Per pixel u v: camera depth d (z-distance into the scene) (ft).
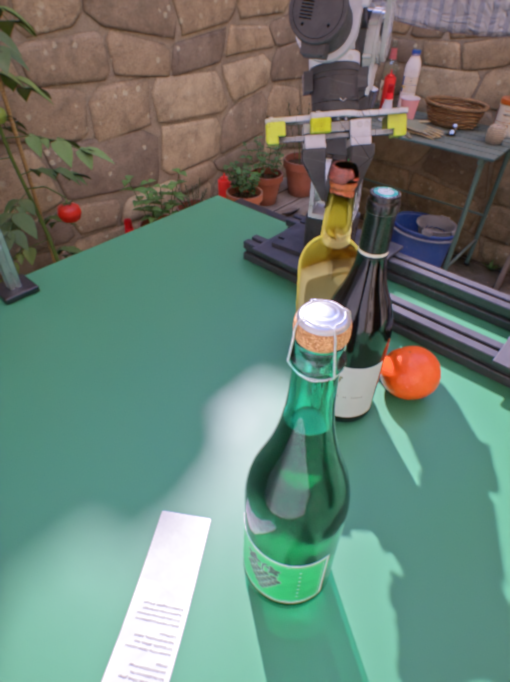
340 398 1.827
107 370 2.151
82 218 5.455
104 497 1.655
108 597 1.401
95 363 2.185
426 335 2.308
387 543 1.548
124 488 1.684
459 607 1.401
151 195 5.102
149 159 5.811
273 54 6.690
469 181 7.882
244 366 2.191
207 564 1.483
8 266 2.502
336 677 1.259
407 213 8.243
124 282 2.717
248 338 2.350
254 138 6.747
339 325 0.781
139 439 1.853
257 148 7.296
